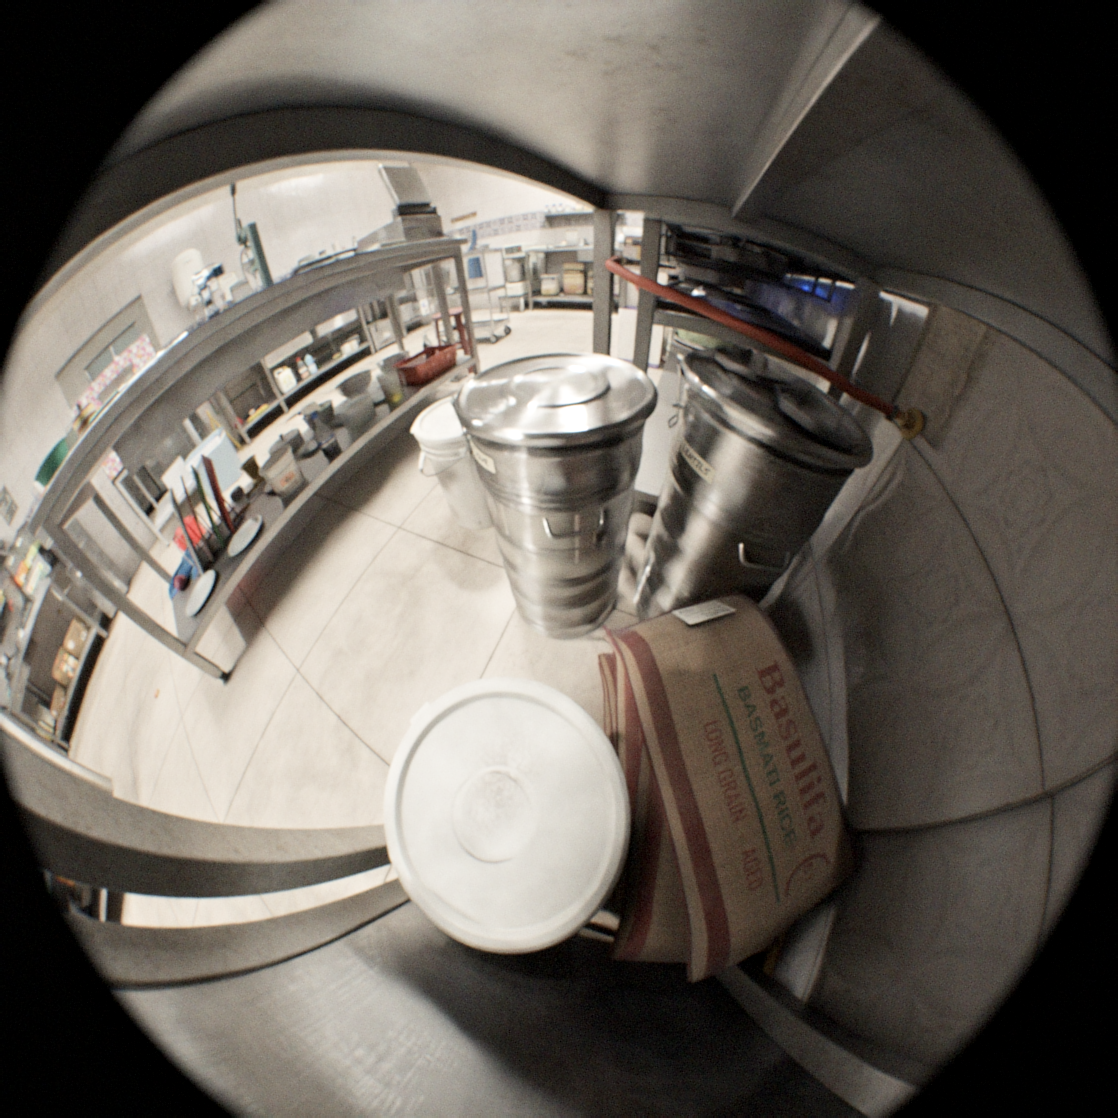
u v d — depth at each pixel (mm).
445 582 851
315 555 948
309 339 2153
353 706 629
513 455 348
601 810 257
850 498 373
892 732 185
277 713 591
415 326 4030
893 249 115
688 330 513
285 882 106
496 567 876
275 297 460
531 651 721
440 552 921
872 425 343
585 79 55
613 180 260
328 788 500
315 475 895
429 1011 91
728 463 328
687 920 175
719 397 285
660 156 160
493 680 336
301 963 65
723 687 279
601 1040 101
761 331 258
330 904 144
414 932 183
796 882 155
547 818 255
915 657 183
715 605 365
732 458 320
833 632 364
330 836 183
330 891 354
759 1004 102
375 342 3026
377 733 594
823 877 149
